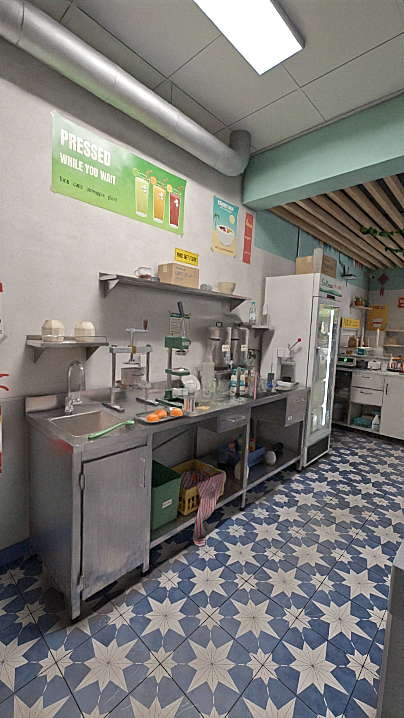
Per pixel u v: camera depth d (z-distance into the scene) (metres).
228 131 2.528
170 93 2.144
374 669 1.280
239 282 3.040
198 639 1.370
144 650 1.314
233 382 2.562
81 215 1.863
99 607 1.503
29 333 1.718
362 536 2.121
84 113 1.819
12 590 1.575
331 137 2.347
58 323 1.676
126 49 1.814
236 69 1.921
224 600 1.573
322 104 2.183
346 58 1.811
